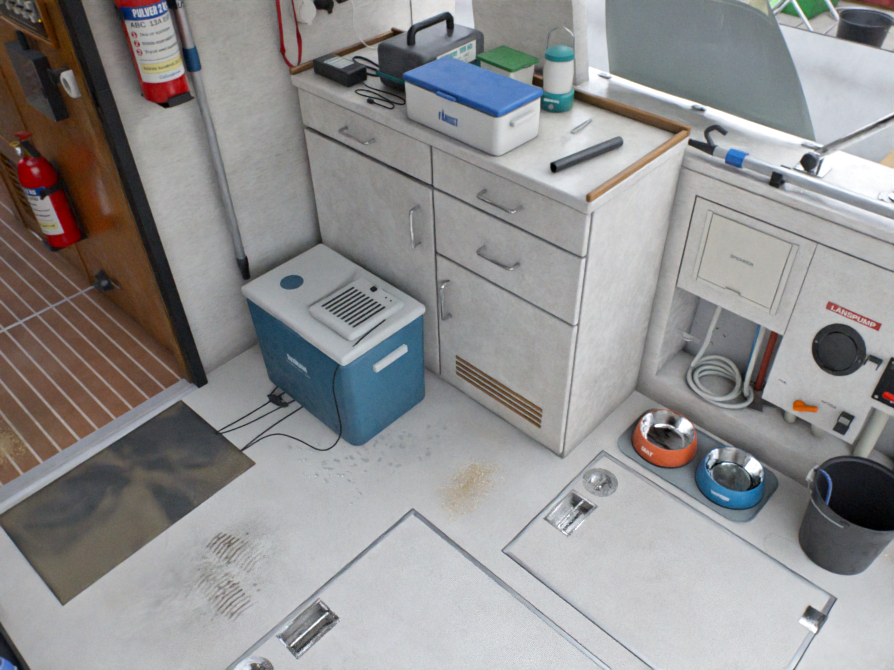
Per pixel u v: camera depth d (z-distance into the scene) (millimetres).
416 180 1943
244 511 2023
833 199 1649
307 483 2088
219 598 1833
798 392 1907
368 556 1912
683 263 1957
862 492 1881
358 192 2146
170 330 2245
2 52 2159
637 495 2036
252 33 1996
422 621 1778
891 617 1762
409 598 1823
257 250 2346
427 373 2406
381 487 2073
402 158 1924
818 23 4666
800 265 1727
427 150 1838
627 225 1739
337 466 2131
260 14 1988
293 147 2268
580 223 1604
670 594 1817
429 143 1804
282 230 2384
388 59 1930
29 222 3016
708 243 1866
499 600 1814
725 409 2130
